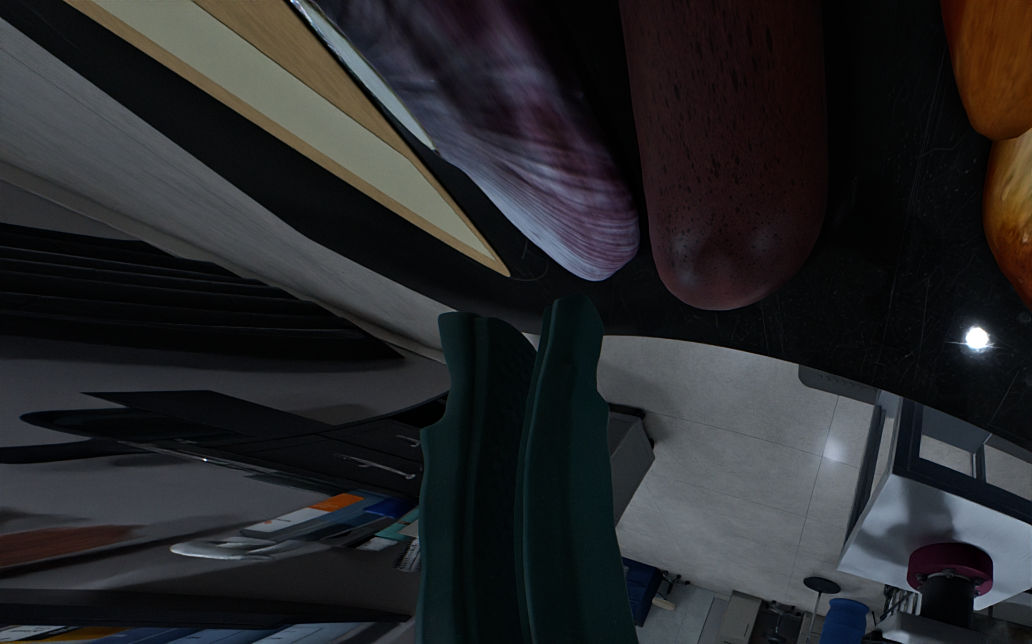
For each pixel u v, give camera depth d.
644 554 3.690
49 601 0.601
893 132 0.066
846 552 0.692
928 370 0.148
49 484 0.764
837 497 1.773
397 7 0.061
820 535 2.223
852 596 3.223
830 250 0.101
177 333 0.892
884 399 0.970
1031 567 0.556
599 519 0.055
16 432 0.802
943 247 0.088
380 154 0.103
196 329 0.901
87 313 0.873
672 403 1.362
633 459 1.451
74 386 0.862
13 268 0.883
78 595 0.643
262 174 0.126
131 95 0.124
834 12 0.060
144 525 0.746
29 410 0.825
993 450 1.195
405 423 0.801
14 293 0.851
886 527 0.564
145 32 0.107
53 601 0.602
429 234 0.118
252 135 0.117
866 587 2.908
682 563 3.619
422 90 0.063
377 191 0.113
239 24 0.097
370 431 0.767
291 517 0.689
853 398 1.155
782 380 1.149
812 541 2.334
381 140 0.100
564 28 0.072
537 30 0.065
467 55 0.063
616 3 0.068
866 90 0.064
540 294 0.125
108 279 0.917
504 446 0.053
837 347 0.149
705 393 1.277
